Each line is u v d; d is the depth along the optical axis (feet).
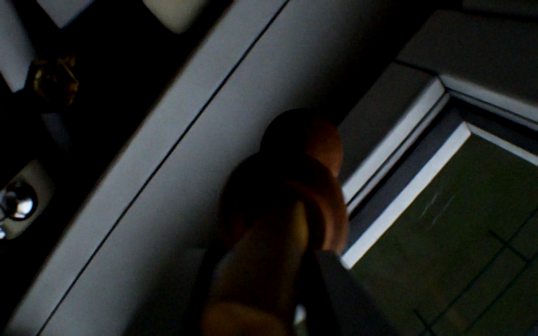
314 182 0.308
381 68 1.167
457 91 0.826
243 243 0.214
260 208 0.306
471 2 0.818
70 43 1.321
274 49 1.041
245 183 0.317
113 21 1.336
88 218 1.093
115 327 1.303
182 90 1.015
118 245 1.163
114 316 1.280
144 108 1.510
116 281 1.219
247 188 0.306
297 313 0.166
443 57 0.834
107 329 1.297
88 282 1.189
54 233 1.622
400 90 0.897
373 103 0.957
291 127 0.722
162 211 1.157
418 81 0.861
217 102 1.059
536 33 0.644
